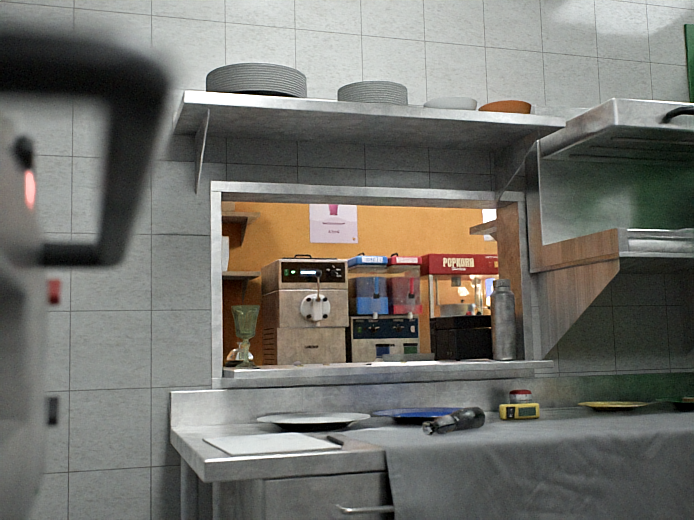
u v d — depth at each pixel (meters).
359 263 4.359
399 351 4.473
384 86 2.121
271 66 1.989
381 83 2.120
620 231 2.036
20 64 0.196
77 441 2.032
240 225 4.737
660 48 2.691
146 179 0.305
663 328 2.575
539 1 2.573
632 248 2.053
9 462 0.386
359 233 4.947
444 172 2.410
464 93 2.459
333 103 2.009
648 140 2.171
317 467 1.494
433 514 1.519
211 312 2.161
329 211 4.901
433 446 1.563
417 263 4.456
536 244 2.408
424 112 2.080
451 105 2.201
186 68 2.217
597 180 2.457
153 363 2.106
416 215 5.070
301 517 1.483
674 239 2.233
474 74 2.476
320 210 4.885
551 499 1.619
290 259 4.268
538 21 2.563
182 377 2.124
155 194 2.155
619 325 2.529
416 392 2.267
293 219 4.835
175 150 2.183
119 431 2.064
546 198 2.399
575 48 2.593
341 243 4.906
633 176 2.497
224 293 4.667
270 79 1.985
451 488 1.553
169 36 2.212
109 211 0.371
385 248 4.986
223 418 2.104
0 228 0.341
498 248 2.582
